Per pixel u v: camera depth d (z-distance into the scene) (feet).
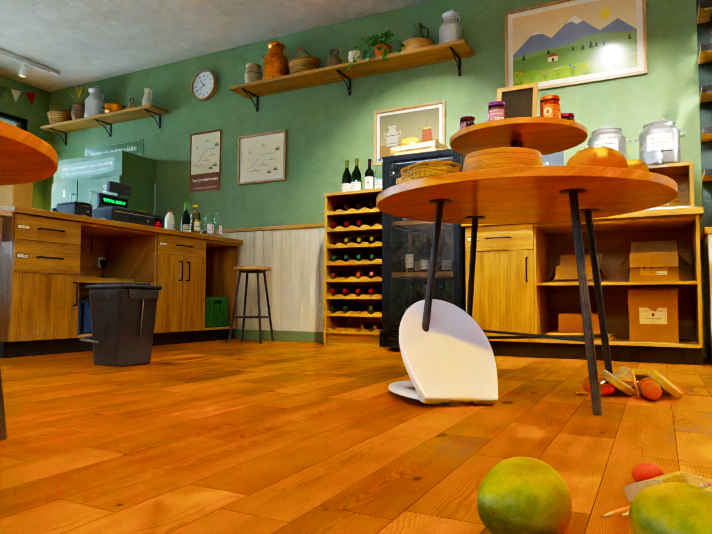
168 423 5.549
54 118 21.521
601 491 3.613
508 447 4.698
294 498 3.455
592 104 13.741
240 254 18.120
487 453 4.508
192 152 19.288
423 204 7.487
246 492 3.559
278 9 16.272
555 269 12.664
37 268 12.122
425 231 15.147
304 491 3.583
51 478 3.818
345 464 4.182
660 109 13.083
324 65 17.170
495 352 12.821
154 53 19.210
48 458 4.300
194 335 16.478
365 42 15.624
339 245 15.373
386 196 6.979
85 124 21.181
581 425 5.557
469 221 9.037
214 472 3.970
